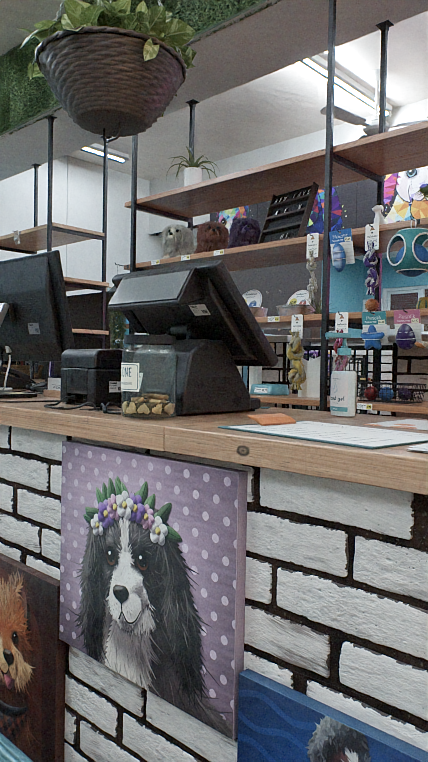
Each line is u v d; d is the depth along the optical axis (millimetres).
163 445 1075
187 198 3474
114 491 1191
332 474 836
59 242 4825
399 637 807
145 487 1127
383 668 823
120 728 1227
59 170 6769
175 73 1491
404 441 885
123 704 1212
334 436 931
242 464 997
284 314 2987
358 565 851
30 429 1455
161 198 3484
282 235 3030
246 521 988
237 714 986
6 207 6325
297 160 2814
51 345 1796
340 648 875
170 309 1375
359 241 2742
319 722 866
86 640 1257
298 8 2884
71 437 1344
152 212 3709
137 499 1143
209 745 1049
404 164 2824
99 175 7162
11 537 1519
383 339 2502
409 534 798
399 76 4832
